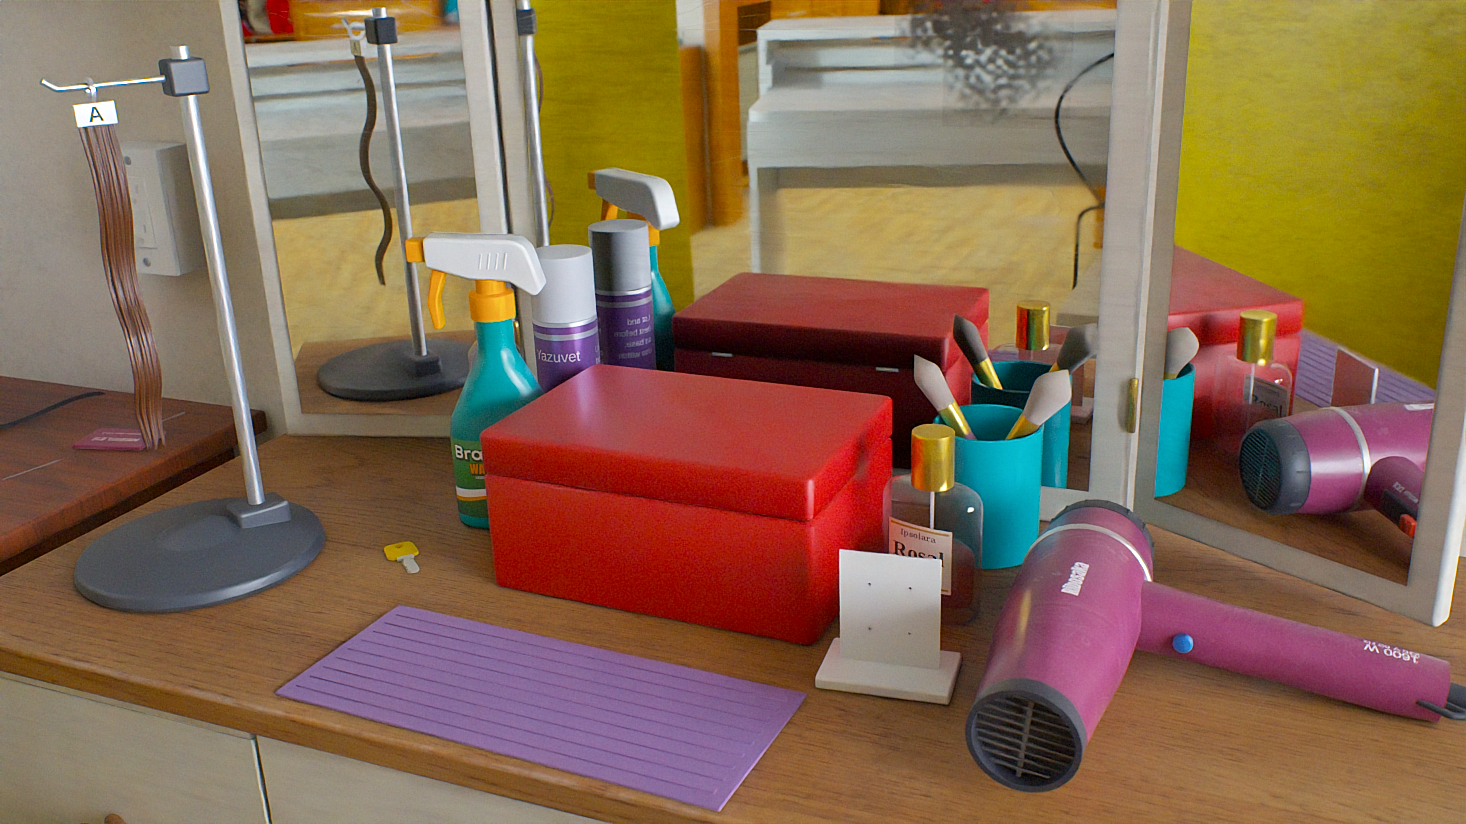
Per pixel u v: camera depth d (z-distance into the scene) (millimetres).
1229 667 782
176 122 1291
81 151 1352
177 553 977
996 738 706
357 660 857
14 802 972
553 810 759
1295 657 764
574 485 894
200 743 865
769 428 900
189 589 938
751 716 781
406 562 989
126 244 929
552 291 1035
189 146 932
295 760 833
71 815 949
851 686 804
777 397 957
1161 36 920
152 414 970
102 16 1284
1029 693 676
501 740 770
